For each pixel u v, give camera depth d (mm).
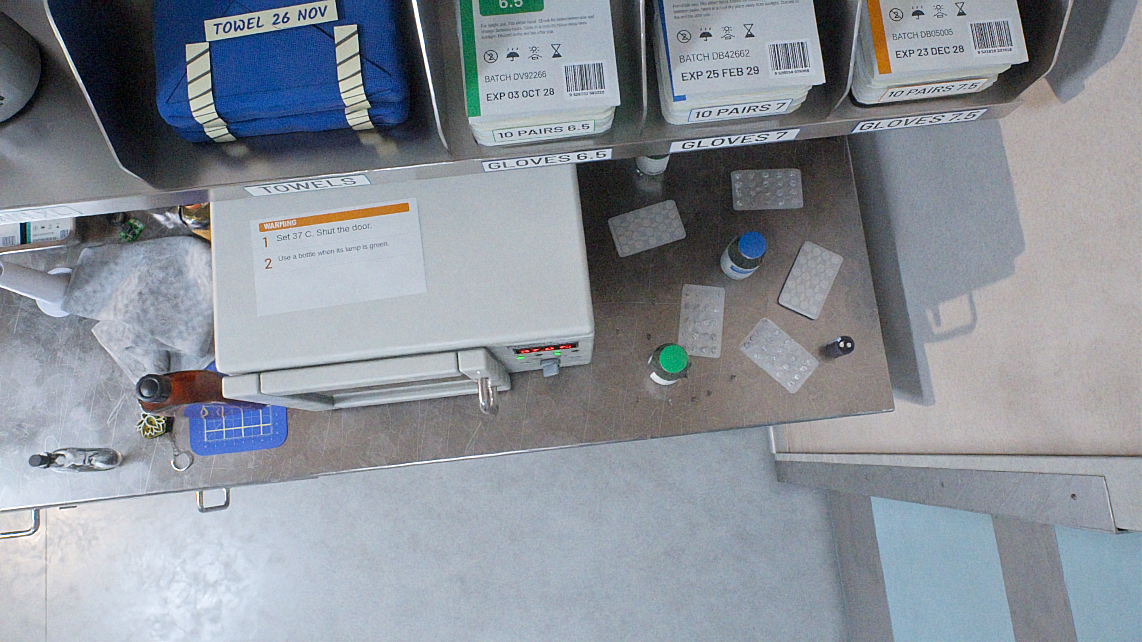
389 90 627
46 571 1866
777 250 1070
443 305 752
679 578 1864
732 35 640
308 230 764
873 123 695
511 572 1866
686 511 1890
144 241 1048
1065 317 754
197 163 681
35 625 1846
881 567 1581
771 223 1076
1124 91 646
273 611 1851
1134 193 647
